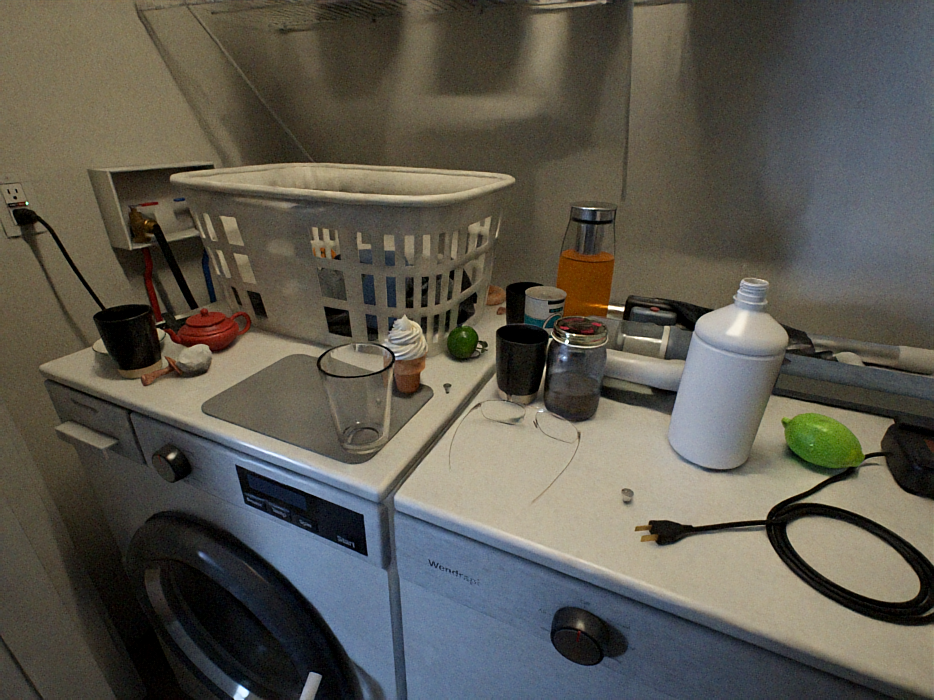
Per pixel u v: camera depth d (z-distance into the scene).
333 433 0.616
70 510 1.113
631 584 0.427
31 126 0.910
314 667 0.704
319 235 1.565
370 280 0.904
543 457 0.583
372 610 0.643
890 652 0.372
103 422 0.752
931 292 0.955
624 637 0.453
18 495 0.866
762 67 0.927
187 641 0.938
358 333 0.815
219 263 0.887
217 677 0.934
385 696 0.729
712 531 0.481
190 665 0.939
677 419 0.577
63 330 1.027
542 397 0.711
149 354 0.736
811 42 0.884
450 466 0.555
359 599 0.646
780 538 0.467
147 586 0.877
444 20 1.139
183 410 0.667
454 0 1.046
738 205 1.035
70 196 0.991
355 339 0.826
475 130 1.212
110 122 1.031
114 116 1.036
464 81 1.176
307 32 1.300
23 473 0.867
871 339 1.030
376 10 1.198
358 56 1.265
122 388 0.718
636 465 0.572
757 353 0.488
